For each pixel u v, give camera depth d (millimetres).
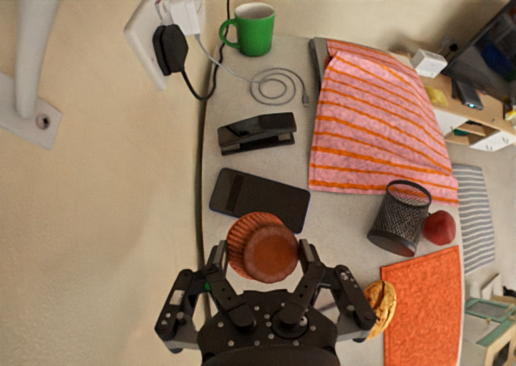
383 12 644
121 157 119
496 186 1432
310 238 310
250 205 295
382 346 297
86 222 81
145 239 151
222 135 275
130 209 132
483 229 1294
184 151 260
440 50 799
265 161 318
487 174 1424
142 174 152
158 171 184
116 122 108
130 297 114
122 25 85
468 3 476
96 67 75
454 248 350
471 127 1106
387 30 751
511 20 362
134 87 124
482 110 907
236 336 94
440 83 852
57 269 55
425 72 791
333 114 319
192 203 291
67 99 59
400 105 347
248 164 313
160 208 186
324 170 327
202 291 137
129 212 130
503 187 1461
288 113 283
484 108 859
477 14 514
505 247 1340
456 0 483
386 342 295
